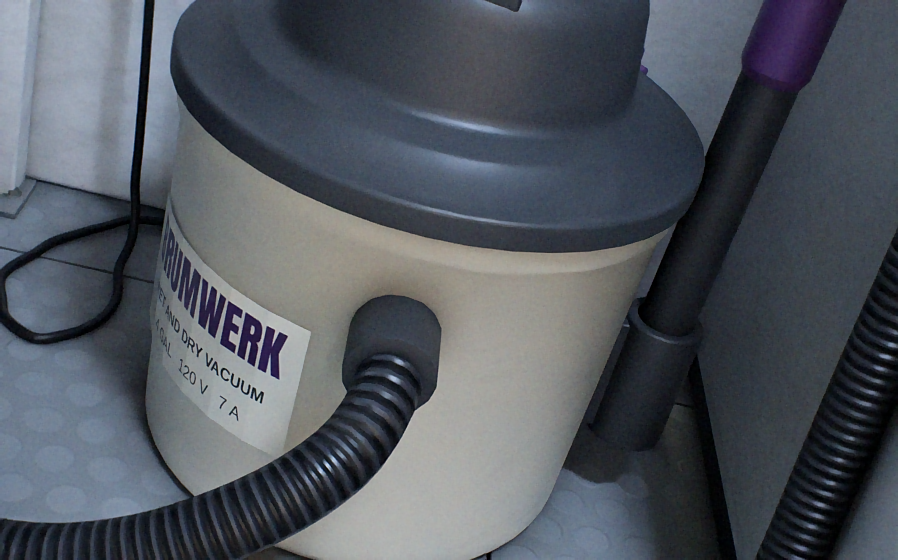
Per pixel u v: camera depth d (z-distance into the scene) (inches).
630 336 33.32
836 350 30.18
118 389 34.75
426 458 29.40
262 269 27.64
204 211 28.48
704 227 31.55
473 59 26.02
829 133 33.95
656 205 27.79
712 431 37.64
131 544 23.03
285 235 26.95
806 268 33.31
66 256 39.10
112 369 35.36
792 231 34.97
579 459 37.10
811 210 33.93
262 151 25.94
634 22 27.68
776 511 27.86
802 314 32.83
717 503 36.39
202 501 23.39
